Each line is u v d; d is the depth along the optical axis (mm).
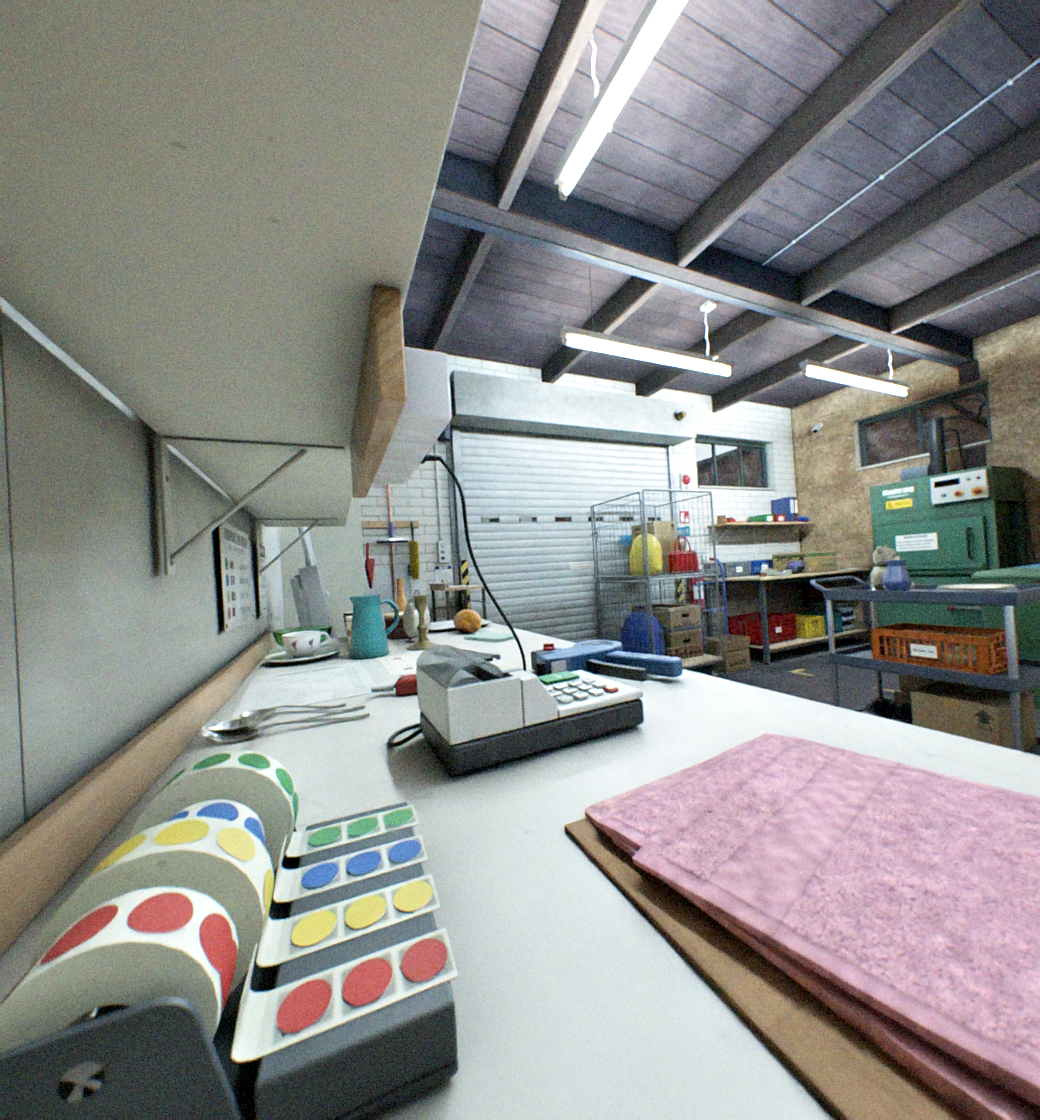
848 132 1949
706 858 230
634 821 273
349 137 178
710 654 4011
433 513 3587
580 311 3185
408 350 322
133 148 177
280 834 235
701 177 2132
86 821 294
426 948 173
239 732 531
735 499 5091
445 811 327
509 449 3833
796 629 4854
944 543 3766
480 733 382
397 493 3470
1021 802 268
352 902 201
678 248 2459
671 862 229
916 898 195
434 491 3595
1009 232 2642
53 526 316
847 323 3203
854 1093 139
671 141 1941
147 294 263
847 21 1541
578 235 2197
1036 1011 144
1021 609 2532
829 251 2712
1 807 253
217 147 178
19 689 274
